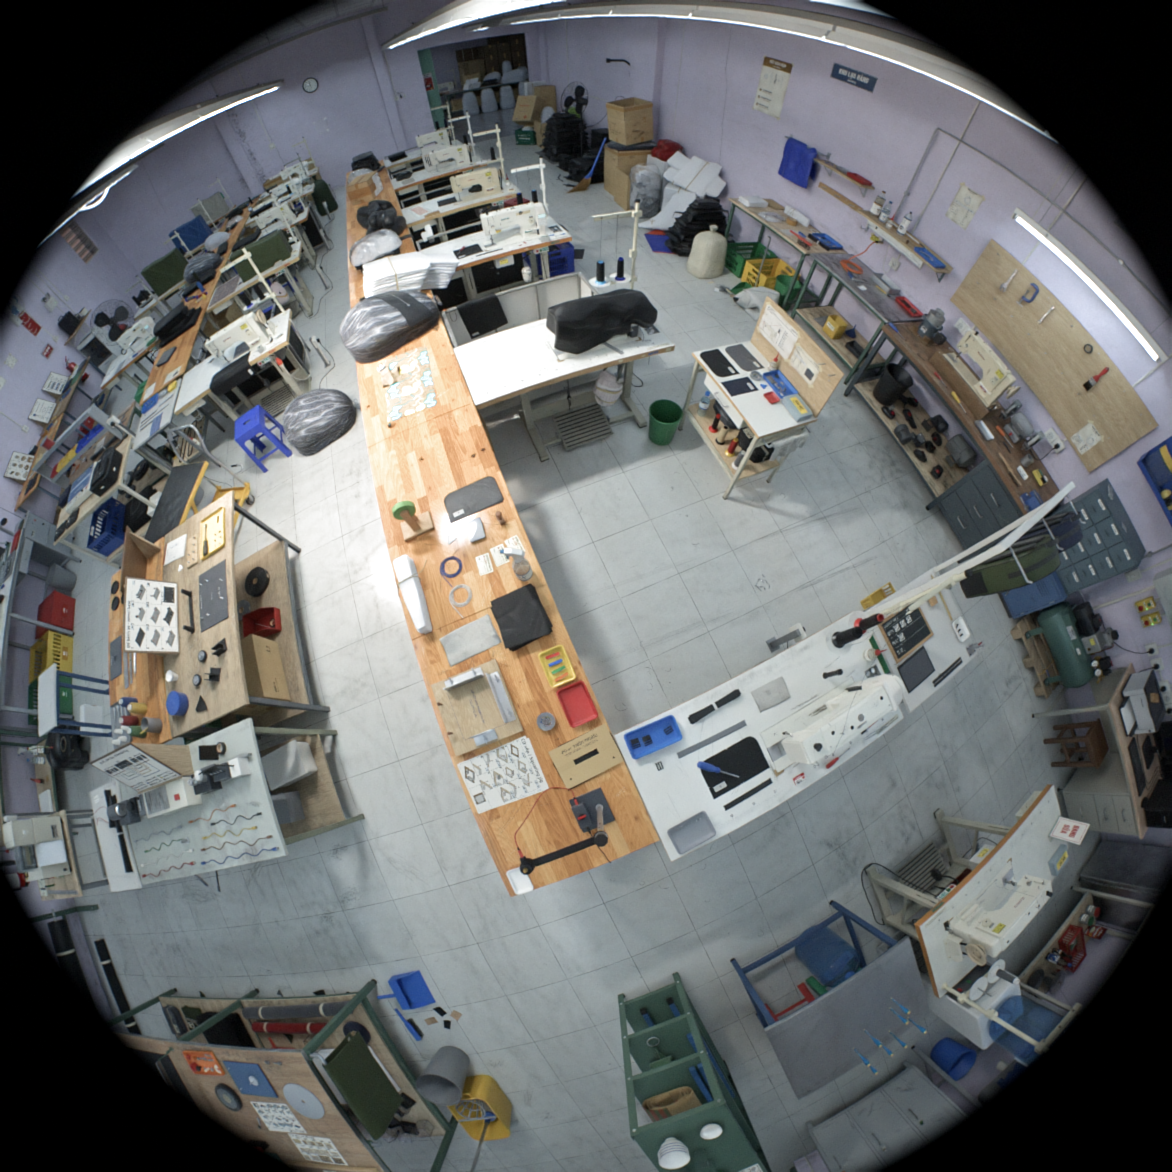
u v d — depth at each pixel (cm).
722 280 352.8
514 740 151.2
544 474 274.8
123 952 148.0
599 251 370.3
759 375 212.2
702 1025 155.2
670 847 137.8
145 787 123.1
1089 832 172.7
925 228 186.9
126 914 162.0
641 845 138.3
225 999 139.7
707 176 326.3
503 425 289.1
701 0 95.0
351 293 247.8
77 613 248.3
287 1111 76.7
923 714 219.4
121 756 107.3
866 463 279.0
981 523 219.5
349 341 204.3
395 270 212.2
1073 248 99.4
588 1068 154.2
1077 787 171.5
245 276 275.4
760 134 252.2
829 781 210.4
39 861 90.6
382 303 201.3
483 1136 112.4
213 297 280.1
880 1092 119.6
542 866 136.1
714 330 323.7
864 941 174.4
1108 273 87.9
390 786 213.4
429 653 161.9
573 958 181.8
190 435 269.9
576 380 287.4
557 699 156.1
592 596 248.0
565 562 254.9
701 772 146.4
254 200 407.3
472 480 186.6
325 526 266.7
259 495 278.4
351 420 291.0
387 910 188.7
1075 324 123.6
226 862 126.0
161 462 244.7
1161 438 98.5
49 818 110.0
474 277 312.5
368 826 205.3
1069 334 130.8
